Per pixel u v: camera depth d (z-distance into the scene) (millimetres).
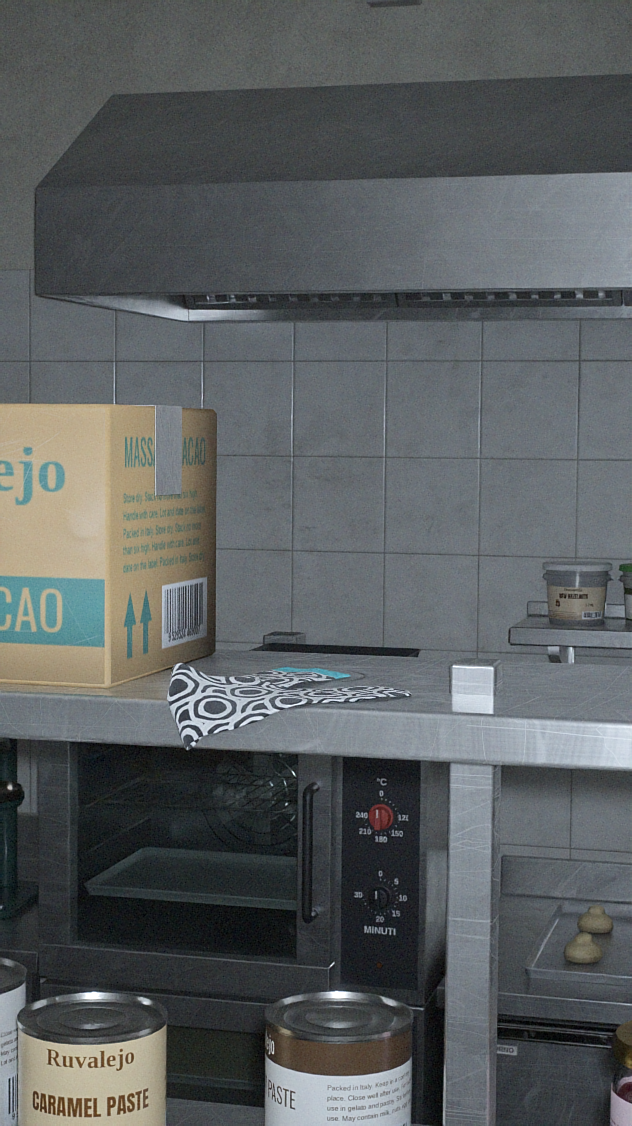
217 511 3998
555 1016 3162
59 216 3174
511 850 3880
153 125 3353
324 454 3930
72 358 4062
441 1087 3395
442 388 3856
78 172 3214
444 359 3851
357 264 3046
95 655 1183
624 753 1070
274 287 3085
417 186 3013
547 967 3318
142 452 1224
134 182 3145
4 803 3687
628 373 3757
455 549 3870
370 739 1108
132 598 1214
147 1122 1243
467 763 1176
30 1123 1240
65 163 3256
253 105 3372
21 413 1187
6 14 4064
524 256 2976
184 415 1295
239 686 1155
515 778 3868
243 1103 3786
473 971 1183
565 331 3784
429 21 3828
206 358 3983
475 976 1183
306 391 3931
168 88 3980
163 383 4012
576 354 3781
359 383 3901
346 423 3913
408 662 1339
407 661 1345
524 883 3854
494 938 1190
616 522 3782
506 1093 3202
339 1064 1228
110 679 1184
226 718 1112
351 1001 1313
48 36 4042
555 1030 3144
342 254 3052
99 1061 1221
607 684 1229
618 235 2936
